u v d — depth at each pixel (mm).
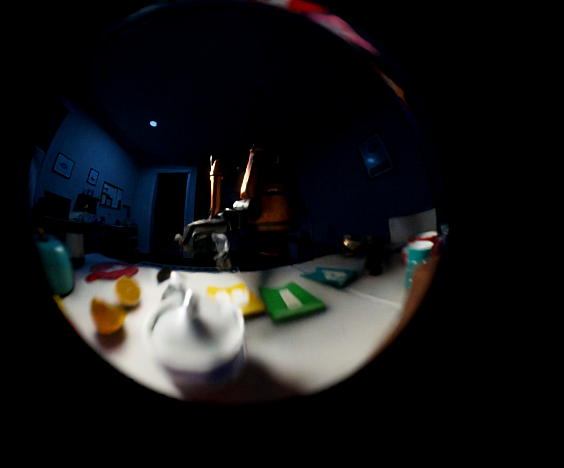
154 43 525
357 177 1353
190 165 3407
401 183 641
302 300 168
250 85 1438
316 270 310
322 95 1403
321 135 2068
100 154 1481
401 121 449
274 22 443
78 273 100
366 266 191
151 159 3226
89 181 1266
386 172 846
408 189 541
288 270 364
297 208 540
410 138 397
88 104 740
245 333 113
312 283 241
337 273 237
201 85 1385
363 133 1121
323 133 2001
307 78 1175
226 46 818
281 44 742
